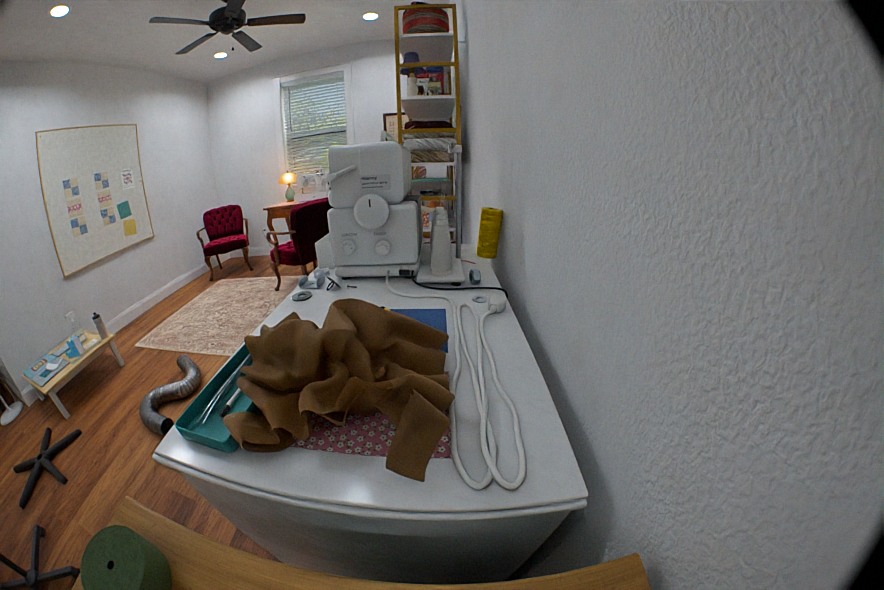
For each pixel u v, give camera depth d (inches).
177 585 3.72
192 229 121.66
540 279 18.44
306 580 4.98
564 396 14.08
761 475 2.68
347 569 14.08
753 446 3.14
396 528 9.27
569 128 12.16
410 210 22.65
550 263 16.57
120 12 28.41
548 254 16.85
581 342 12.55
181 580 3.91
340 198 22.37
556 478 8.42
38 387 30.70
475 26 32.65
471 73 42.14
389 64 109.88
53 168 41.18
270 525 10.82
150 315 88.65
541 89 14.69
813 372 2.07
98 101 51.41
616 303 9.66
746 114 3.03
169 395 48.54
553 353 16.04
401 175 21.91
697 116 4.52
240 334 76.90
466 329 17.81
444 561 11.63
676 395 6.08
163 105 85.52
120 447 35.31
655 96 5.85
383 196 22.24
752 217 3.59
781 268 2.95
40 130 31.59
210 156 127.55
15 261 32.24
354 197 22.31
